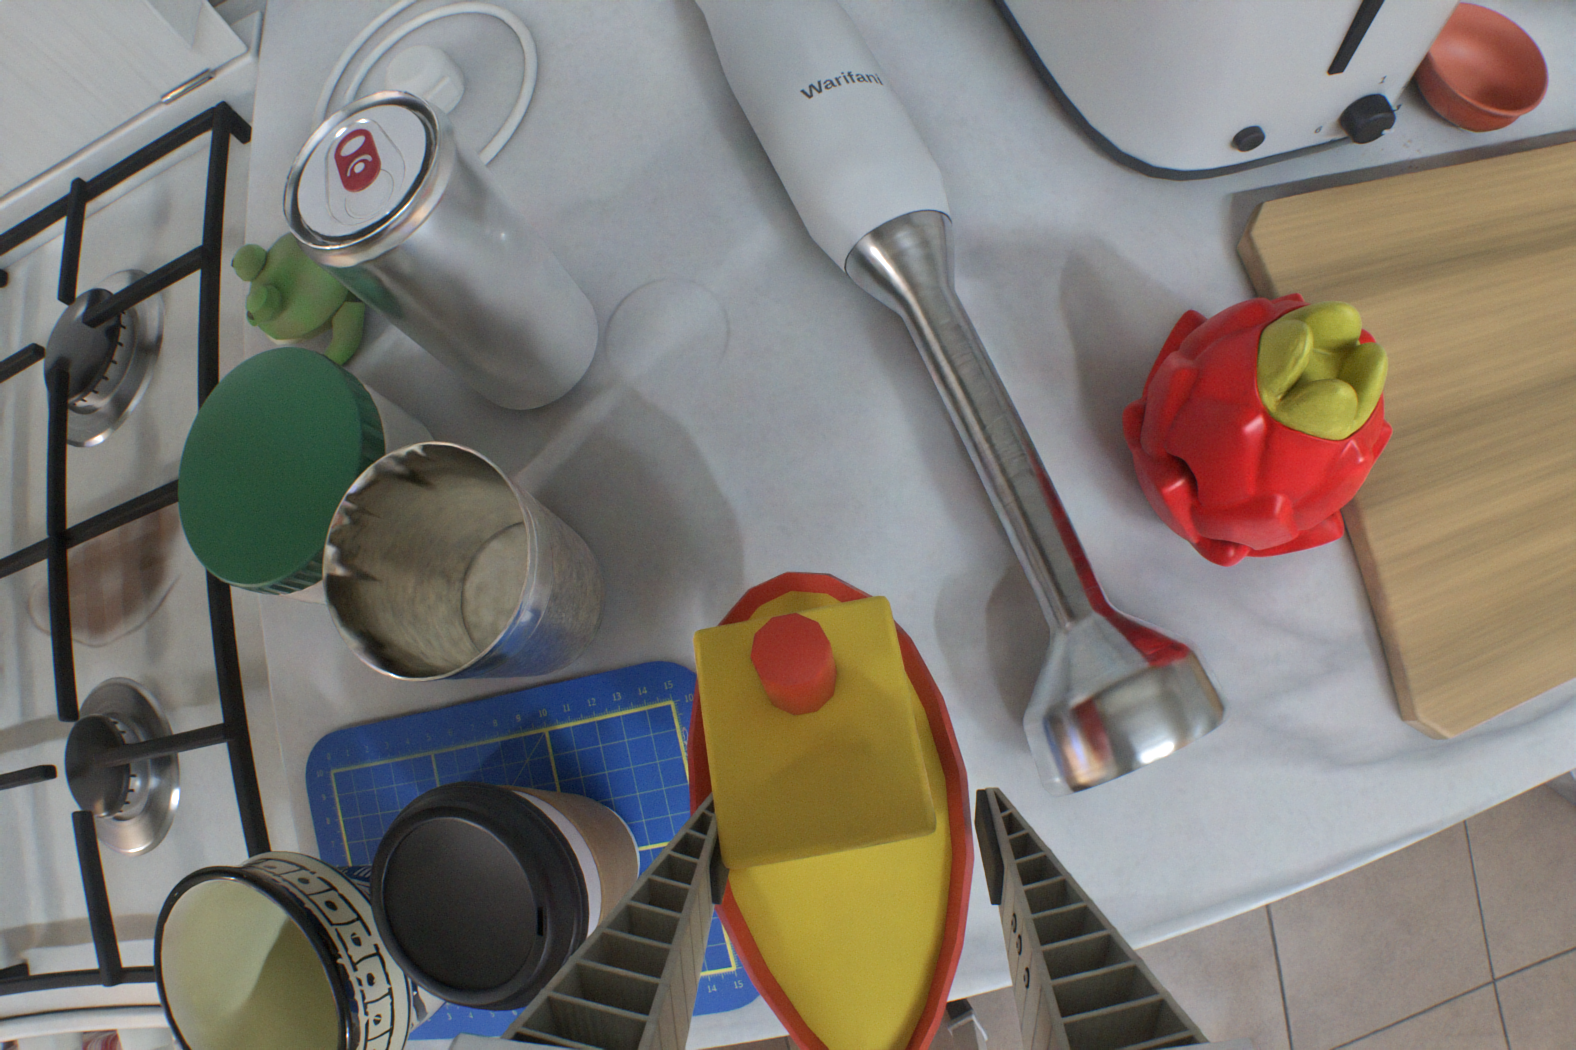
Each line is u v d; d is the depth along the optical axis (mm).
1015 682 329
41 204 480
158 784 415
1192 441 260
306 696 363
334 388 309
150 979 362
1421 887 1060
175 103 456
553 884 228
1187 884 306
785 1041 1142
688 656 346
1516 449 303
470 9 421
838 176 319
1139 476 299
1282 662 317
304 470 304
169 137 464
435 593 340
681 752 337
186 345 469
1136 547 333
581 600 321
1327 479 240
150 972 362
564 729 344
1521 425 304
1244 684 318
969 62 381
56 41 383
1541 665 286
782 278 371
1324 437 228
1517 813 1056
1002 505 305
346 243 231
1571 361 305
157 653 433
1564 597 289
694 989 155
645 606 352
